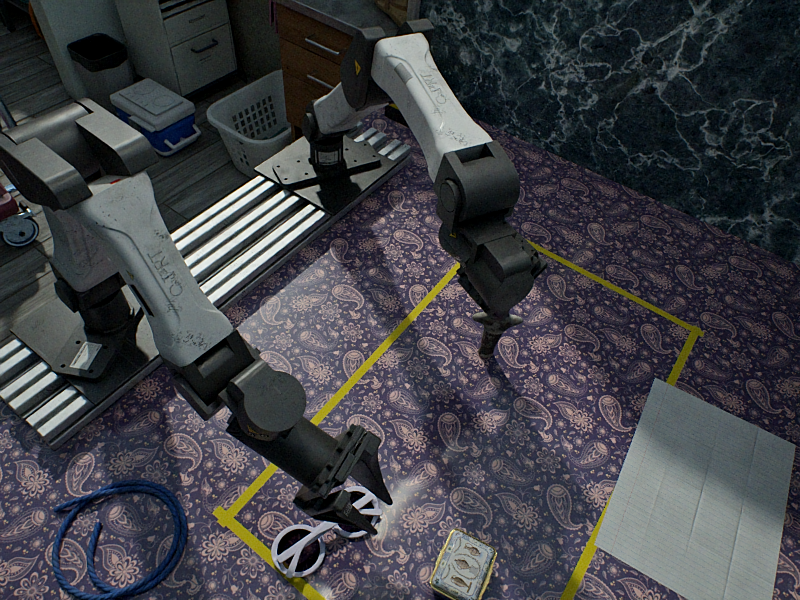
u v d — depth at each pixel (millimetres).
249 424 528
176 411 814
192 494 742
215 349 591
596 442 827
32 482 738
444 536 730
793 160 988
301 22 1800
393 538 724
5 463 751
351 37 1714
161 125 2349
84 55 2554
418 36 685
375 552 712
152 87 2458
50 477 744
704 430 850
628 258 1071
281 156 1120
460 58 1257
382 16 1710
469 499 762
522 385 880
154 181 2377
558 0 1060
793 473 816
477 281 631
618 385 891
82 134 512
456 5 1187
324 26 1752
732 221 1116
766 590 713
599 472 798
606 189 1197
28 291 1976
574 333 950
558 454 811
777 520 771
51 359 801
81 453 767
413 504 753
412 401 850
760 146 1005
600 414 857
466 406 850
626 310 990
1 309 1921
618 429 843
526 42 1145
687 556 733
